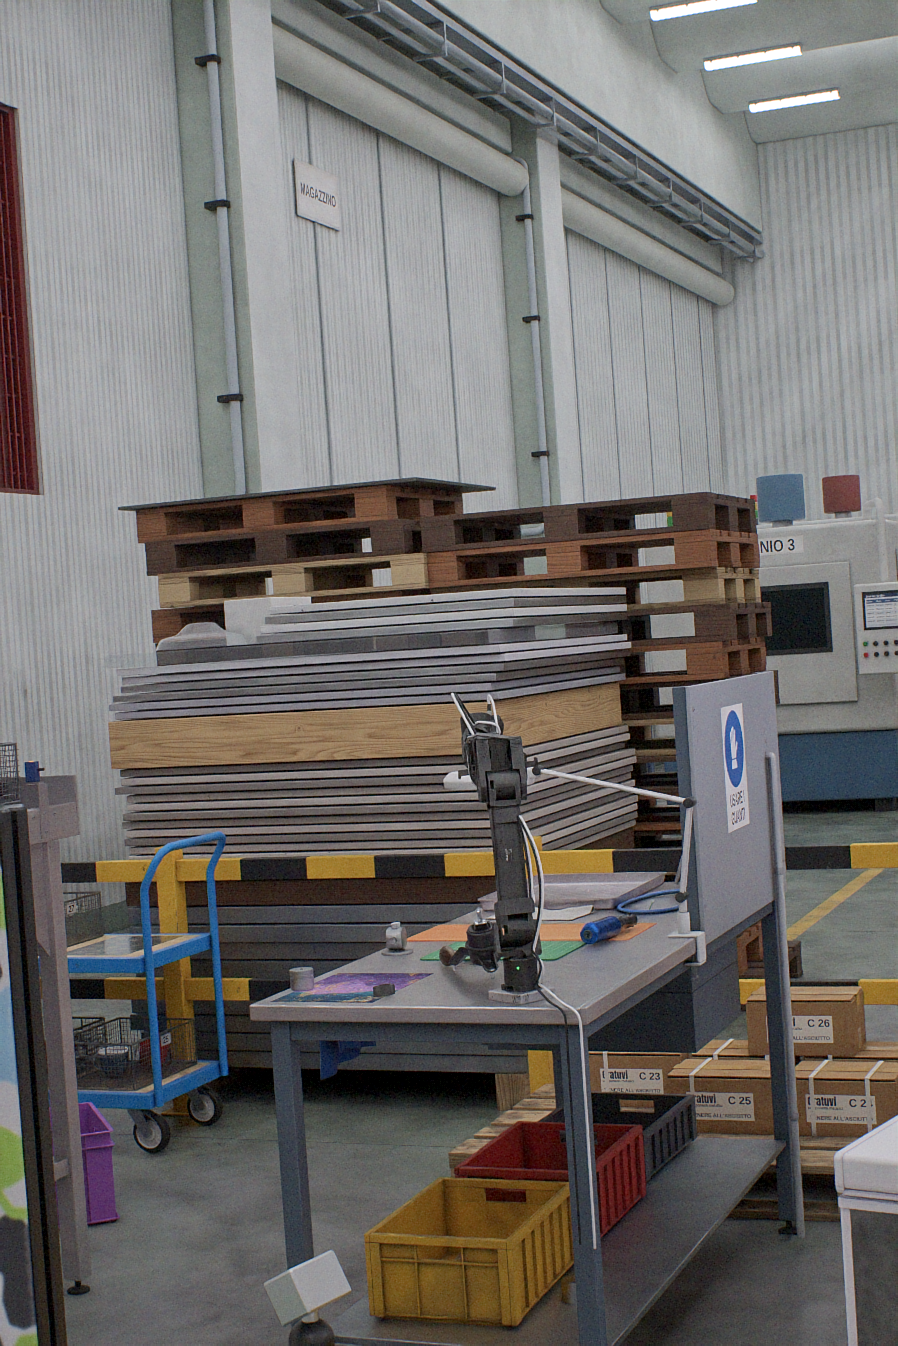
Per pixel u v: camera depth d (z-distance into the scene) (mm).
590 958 3986
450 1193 4163
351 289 14791
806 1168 5044
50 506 10915
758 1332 4282
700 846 4234
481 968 3954
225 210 12323
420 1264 3786
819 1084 5308
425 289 16122
